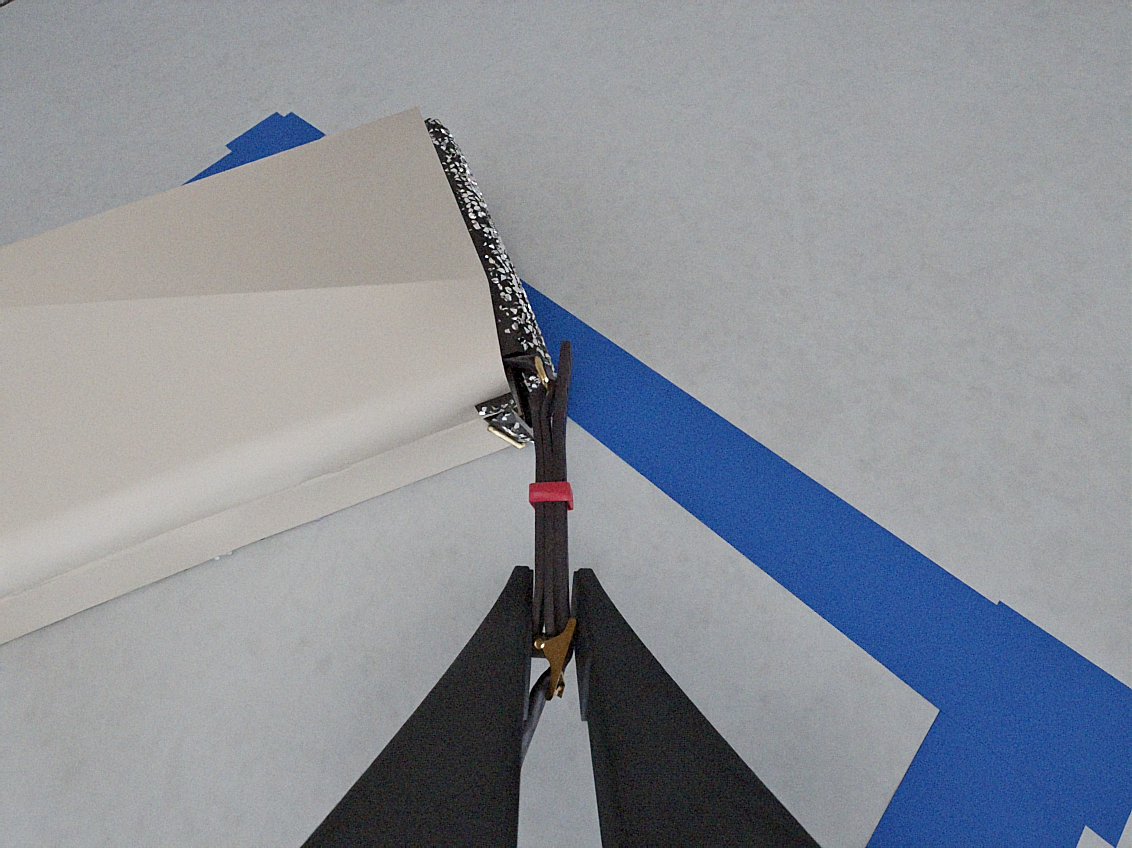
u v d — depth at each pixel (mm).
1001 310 174
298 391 123
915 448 156
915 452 156
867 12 255
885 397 165
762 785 60
